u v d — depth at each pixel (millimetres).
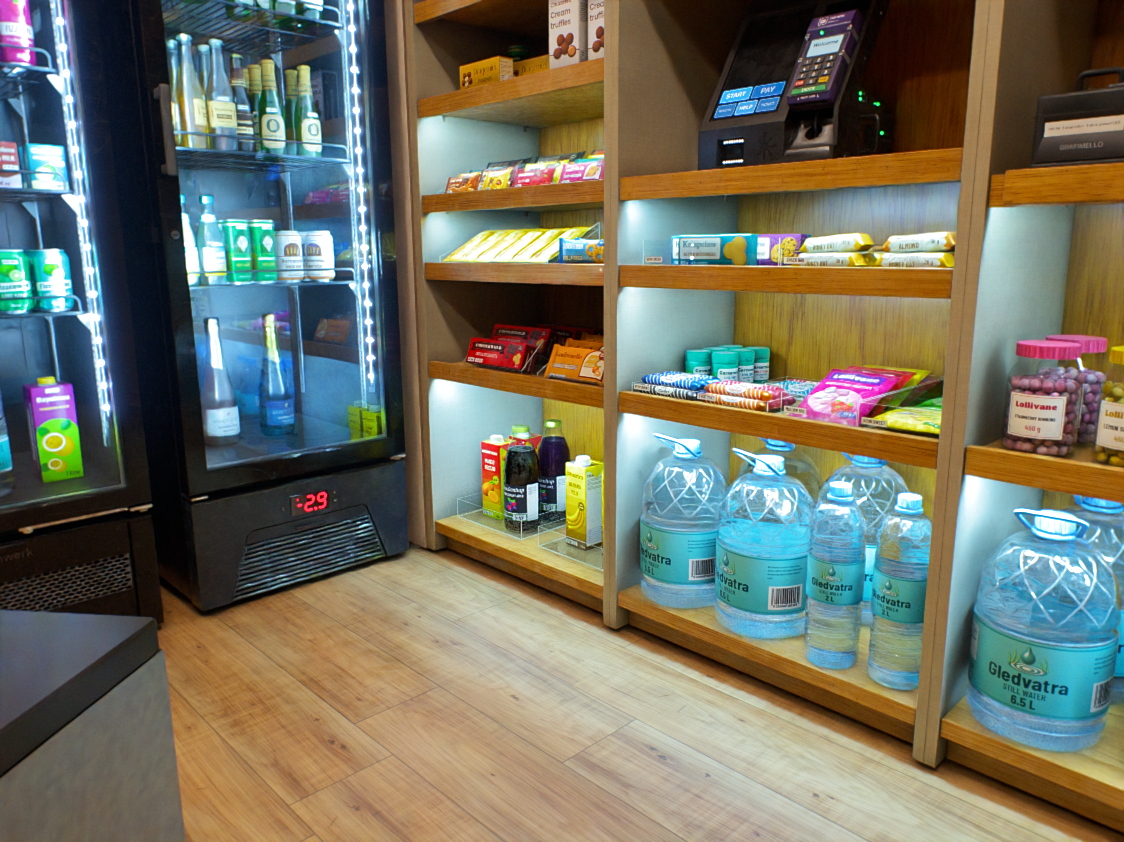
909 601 1312
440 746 1369
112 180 1595
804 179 1303
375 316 2085
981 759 1269
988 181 1110
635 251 1637
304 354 2395
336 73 2054
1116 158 1027
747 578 1505
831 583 1385
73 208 1657
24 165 1613
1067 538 1178
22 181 1641
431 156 2048
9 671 416
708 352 1745
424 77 2004
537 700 1507
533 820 1190
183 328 1724
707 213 1780
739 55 1519
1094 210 1366
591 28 1637
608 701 1502
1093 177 974
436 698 1516
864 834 1158
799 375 1803
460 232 2140
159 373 1813
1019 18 1107
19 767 375
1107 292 1369
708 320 1836
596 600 1847
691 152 1715
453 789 1260
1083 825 1172
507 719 1446
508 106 1922
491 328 2256
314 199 2224
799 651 1482
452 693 1532
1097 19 1325
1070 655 1145
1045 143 1075
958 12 1470
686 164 1709
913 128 1555
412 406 2190
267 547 1932
